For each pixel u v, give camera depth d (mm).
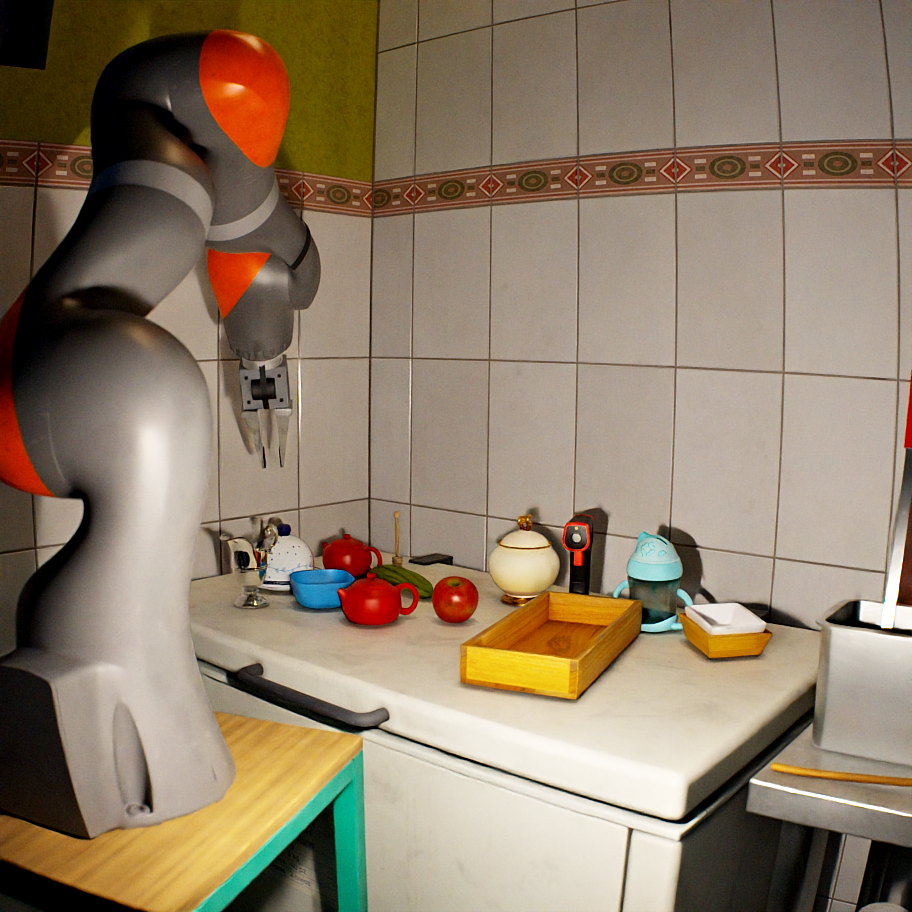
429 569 1842
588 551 1512
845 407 1452
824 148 1423
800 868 955
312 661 1285
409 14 1952
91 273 848
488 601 1615
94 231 856
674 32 1568
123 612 798
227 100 985
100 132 944
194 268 1731
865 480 1439
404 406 2049
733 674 1232
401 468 2069
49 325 793
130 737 803
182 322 1724
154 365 788
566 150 1740
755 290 1534
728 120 1527
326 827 1285
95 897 665
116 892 670
